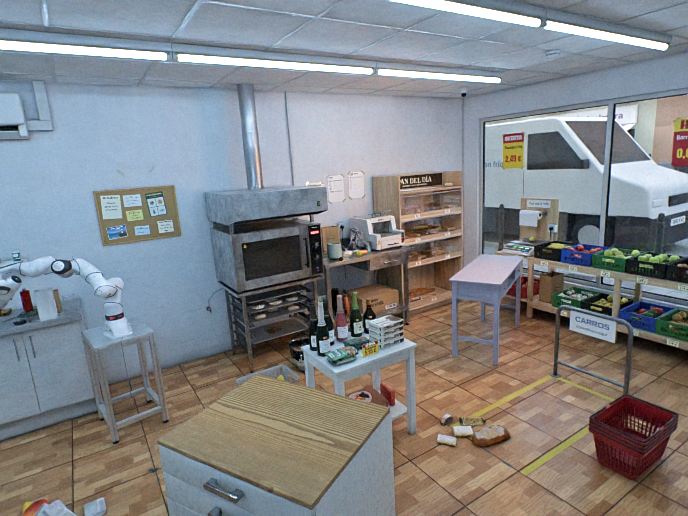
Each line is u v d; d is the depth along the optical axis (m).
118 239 3.746
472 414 3.111
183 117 3.888
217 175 4.130
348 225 5.029
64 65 2.877
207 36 2.443
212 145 4.062
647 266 3.841
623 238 6.910
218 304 4.328
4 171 3.267
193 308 4.199
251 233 3.658
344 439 1.677
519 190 8.357
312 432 1.733
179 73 3.314
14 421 3.172
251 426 1.798
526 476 2.488
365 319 2.984
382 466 1.842
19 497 2.565
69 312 3.274
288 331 4.241
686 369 3.546
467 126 5.715
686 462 2.518
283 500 1.424
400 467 2.620
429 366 3.864
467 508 2.289
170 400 3.555
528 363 3.808
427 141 5.484
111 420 2.985
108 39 2.343
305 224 3.951
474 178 5.760
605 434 2.442
